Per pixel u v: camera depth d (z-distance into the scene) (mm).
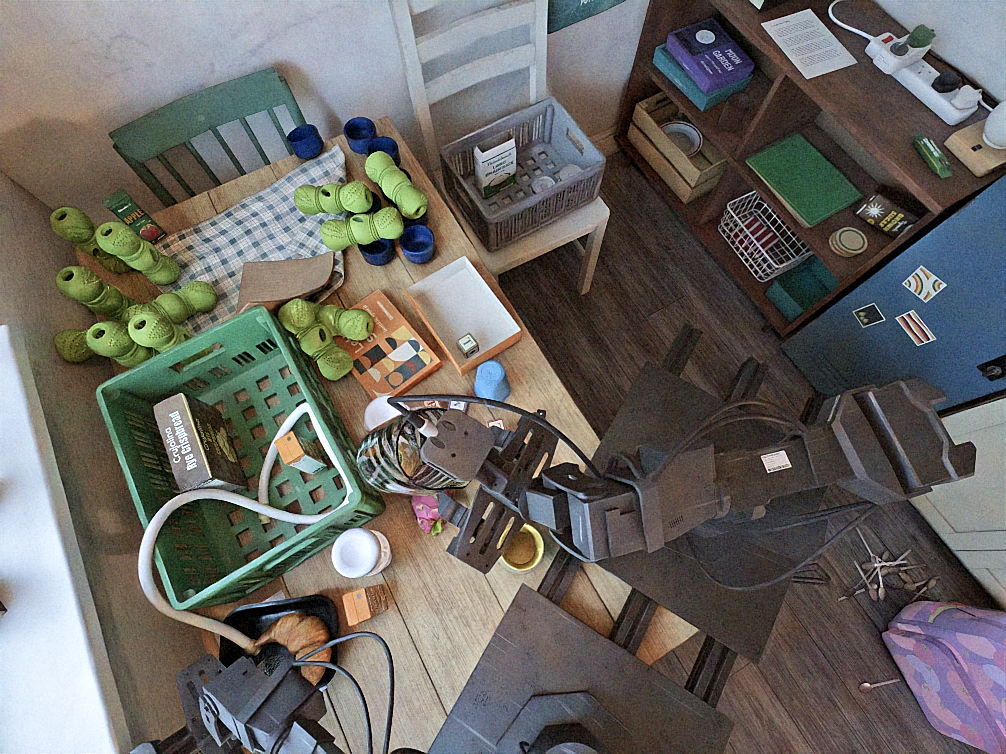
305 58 1160
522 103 1626
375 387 949
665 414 903
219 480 808
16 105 959
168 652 784
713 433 891
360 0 1116
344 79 1250
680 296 1874
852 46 1226
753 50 1637
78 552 666
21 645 609
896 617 1458
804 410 944
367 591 752
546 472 407
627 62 1716
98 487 826
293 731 463
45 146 1041
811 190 1456
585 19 1474
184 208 1122
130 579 788
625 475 365
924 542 1570
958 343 1175
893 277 1239
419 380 969
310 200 1023
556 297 1876
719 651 779
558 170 1496
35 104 973
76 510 756
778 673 1450
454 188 1395
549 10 1347
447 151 1353
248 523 876
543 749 673
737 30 1653
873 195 1373
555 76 1601
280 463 924
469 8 1262
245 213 1115
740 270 1761
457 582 853
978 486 1315
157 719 699
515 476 407
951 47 1204
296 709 486
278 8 1047
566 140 1438
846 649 1470
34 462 686
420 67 1232
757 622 787
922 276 1174
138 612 768
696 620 788
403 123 1453
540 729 732
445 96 1343
